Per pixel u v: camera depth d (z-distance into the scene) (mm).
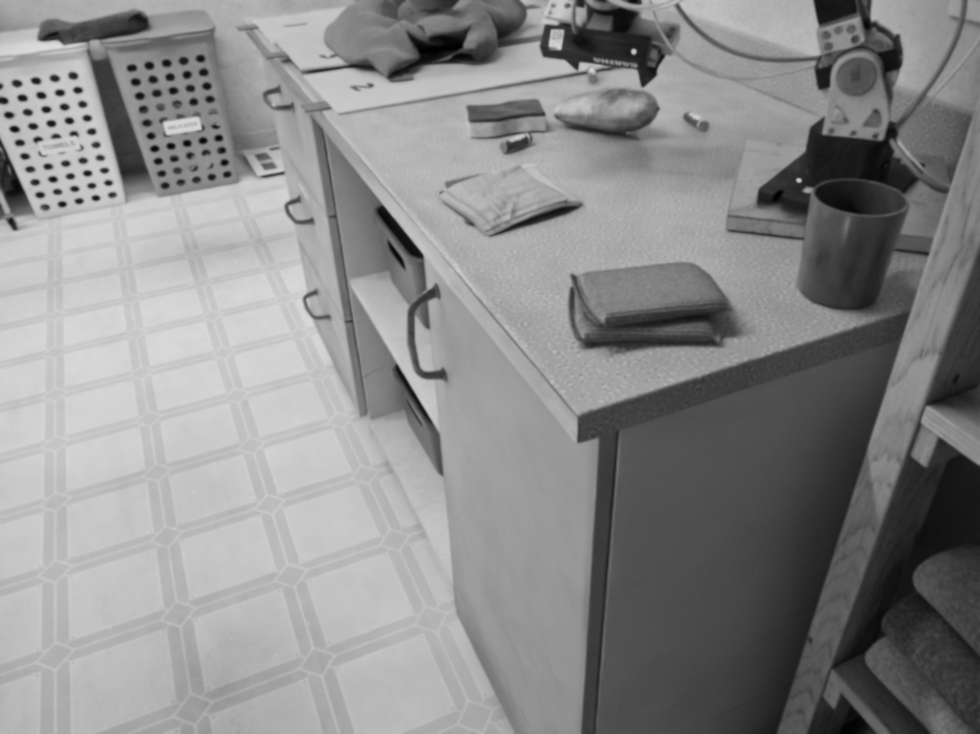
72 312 2526
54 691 1458
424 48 1450
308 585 1636
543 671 1012
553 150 1086
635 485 725
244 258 2784
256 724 1396
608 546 766
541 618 960
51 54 2781
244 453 1966
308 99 1310
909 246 826
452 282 846
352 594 1614
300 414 2083
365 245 1645
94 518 1804
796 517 872
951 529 1051
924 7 989
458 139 1129
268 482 1882
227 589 1633
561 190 956
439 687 1443
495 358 866
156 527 1777
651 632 875
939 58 988
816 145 883
